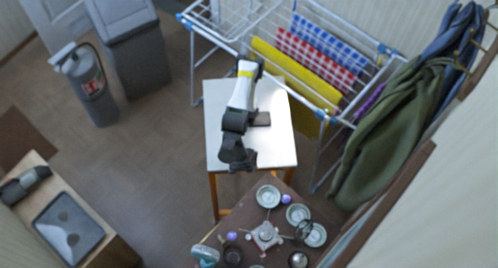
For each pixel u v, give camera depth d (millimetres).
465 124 497
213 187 1851
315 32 1773
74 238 1888
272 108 1735
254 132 1706
